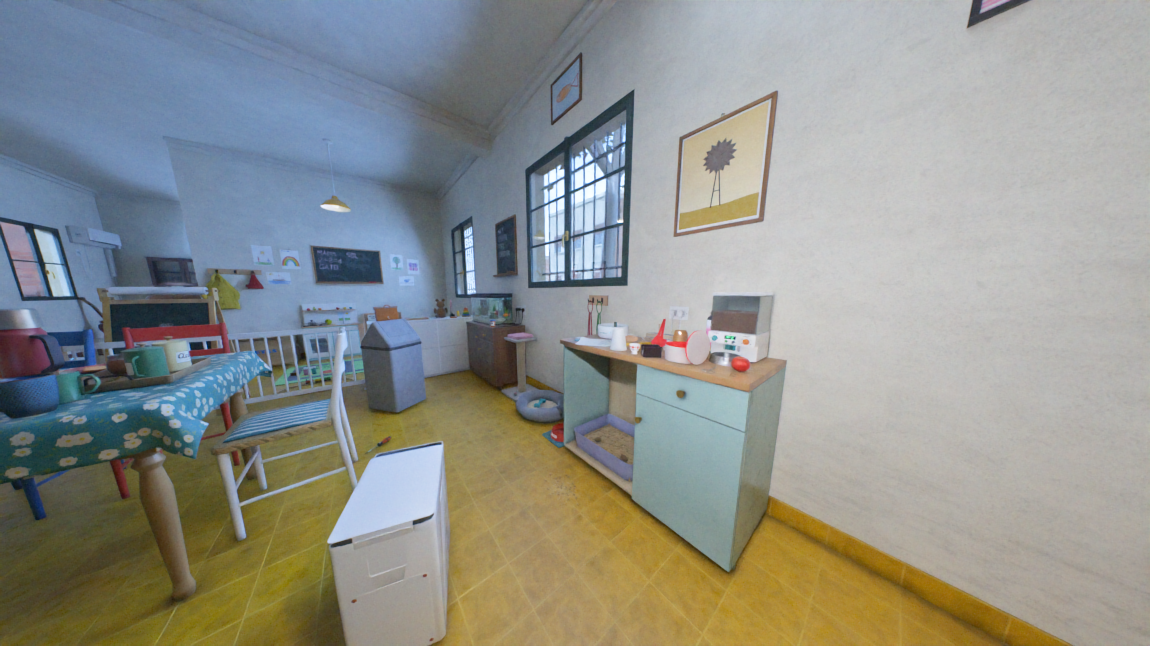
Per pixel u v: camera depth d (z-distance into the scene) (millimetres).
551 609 910
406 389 2444
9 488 1485
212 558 1089
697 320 1482
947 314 848
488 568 1045
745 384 880
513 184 2951
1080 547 720
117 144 3477
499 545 1140
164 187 4900
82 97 2640
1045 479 749
